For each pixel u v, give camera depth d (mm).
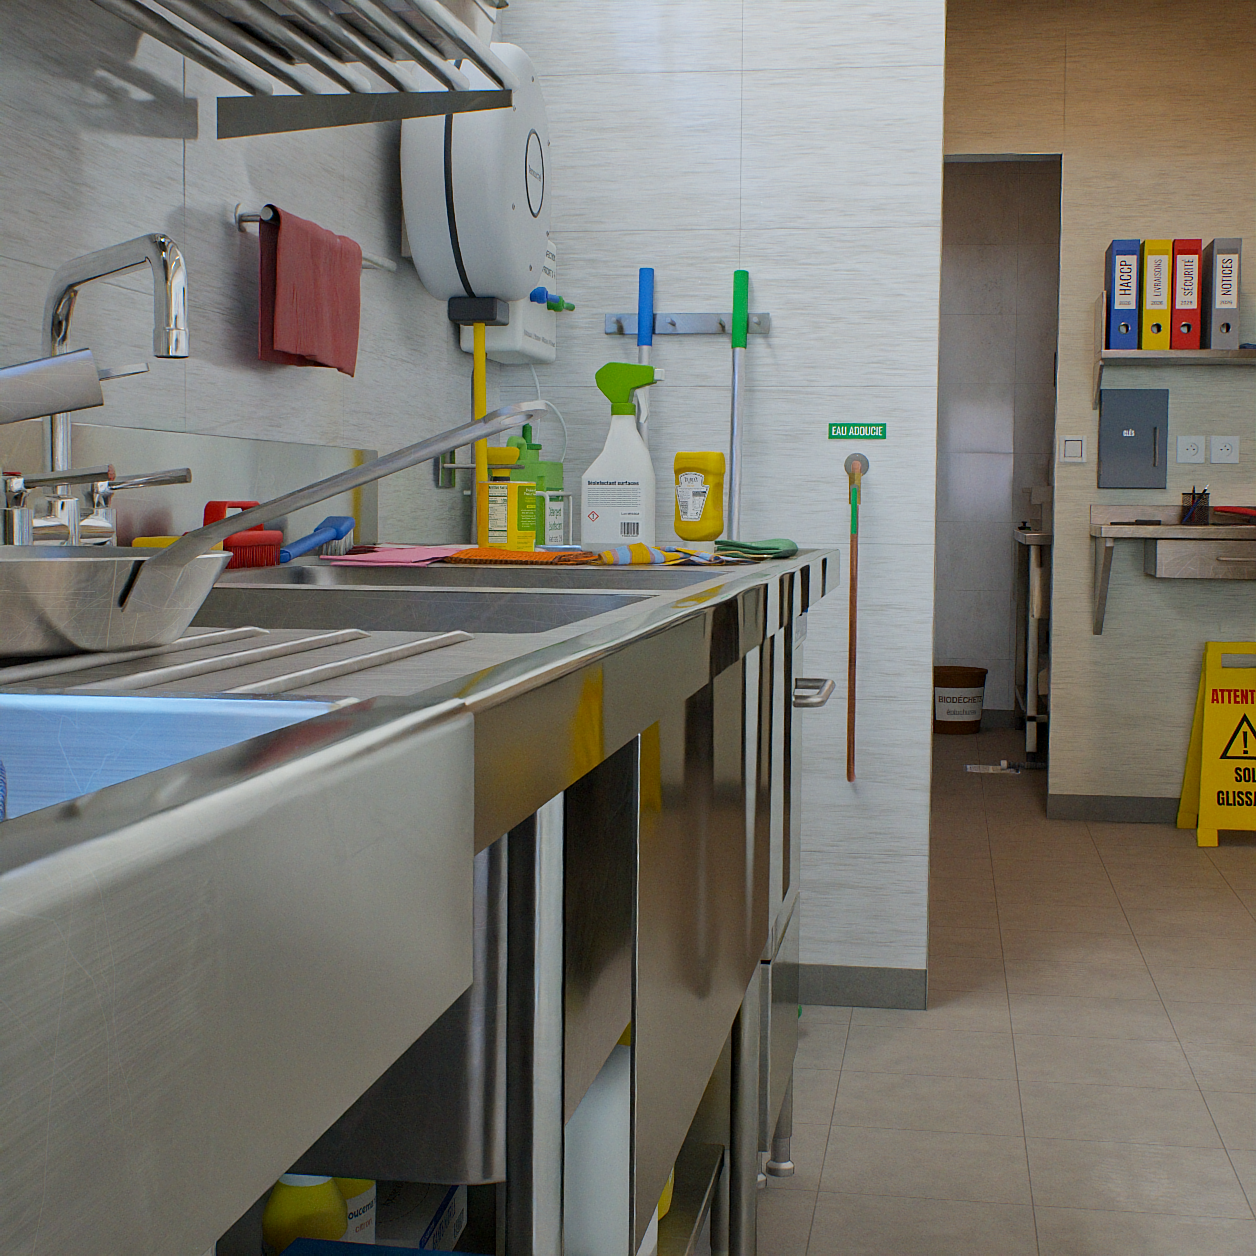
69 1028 256
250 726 460
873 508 3737
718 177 3746
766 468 3765
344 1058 375
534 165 3125
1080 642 6038
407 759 415
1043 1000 3857
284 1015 340
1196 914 4682
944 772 7116
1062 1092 3254
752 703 1755
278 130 2295
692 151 3751
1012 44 5963
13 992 240
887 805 3767
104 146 2032
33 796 470
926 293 3696
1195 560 5530
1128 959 4211
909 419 3716
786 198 3728
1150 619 6000
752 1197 2300
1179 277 5644
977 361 8484
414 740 421
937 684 8282
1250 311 5898
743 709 1678
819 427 3744
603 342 3801
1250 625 5954
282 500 835
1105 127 5934
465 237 2986
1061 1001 3850
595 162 3782
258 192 2485
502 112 2951
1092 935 4443
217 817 309
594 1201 1756
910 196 3690
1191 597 5977
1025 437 8470
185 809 303
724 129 3739
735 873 1638
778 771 2047
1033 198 8404
